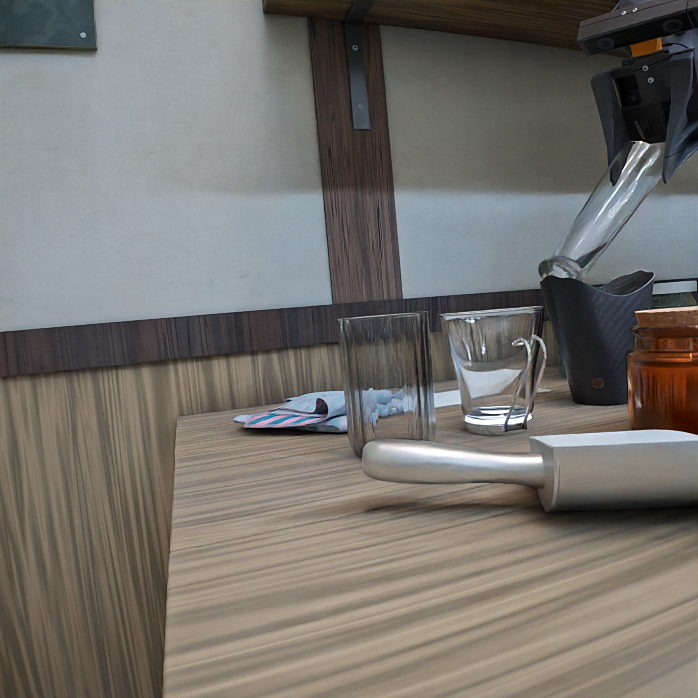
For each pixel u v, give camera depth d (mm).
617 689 124
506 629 154
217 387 628
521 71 753
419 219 707
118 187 583
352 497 285
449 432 416
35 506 566
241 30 621
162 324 599
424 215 709
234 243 628
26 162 551
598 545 201
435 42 706
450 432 416
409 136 698
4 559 557
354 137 669
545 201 774
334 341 668
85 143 570
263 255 640
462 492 277
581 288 440
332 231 664
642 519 220
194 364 618
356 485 305
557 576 182
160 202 599
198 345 613
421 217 708
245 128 627
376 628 161
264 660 149
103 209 579
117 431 593
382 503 272
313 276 662
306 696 133
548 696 124
